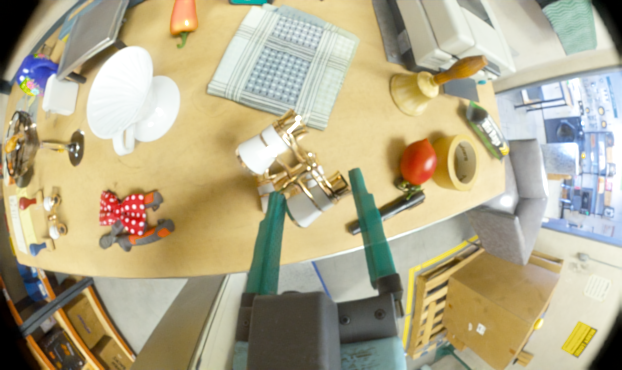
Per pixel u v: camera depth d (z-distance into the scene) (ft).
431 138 1.005
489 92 1.128
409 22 0.765
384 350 0.178
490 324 2.683
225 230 0.825
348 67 0.848
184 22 0.581
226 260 0.834
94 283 2.803
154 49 0.659
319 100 0.801
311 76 0.792
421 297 4.435
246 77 0.717
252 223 0.848
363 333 0.207
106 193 0.602
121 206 0.596
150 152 0.721
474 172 0.919
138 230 0.609
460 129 1.056
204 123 0.770
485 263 4.130
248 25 0.683
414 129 0.976
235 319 1.719
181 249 0.785
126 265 0.711
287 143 0.464
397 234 1.006
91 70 0.545
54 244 0.517
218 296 1.700
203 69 0.741
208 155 0.786
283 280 3.380
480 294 3.190
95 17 0.331
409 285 4.651
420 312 4.460
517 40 1.695
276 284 0.393
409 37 0.811
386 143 0.946
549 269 2.473
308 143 0.870
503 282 3.089
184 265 0.791
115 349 2.380
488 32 0.557
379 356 0.174
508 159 3.249
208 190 0.797
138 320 3.187
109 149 0.655
